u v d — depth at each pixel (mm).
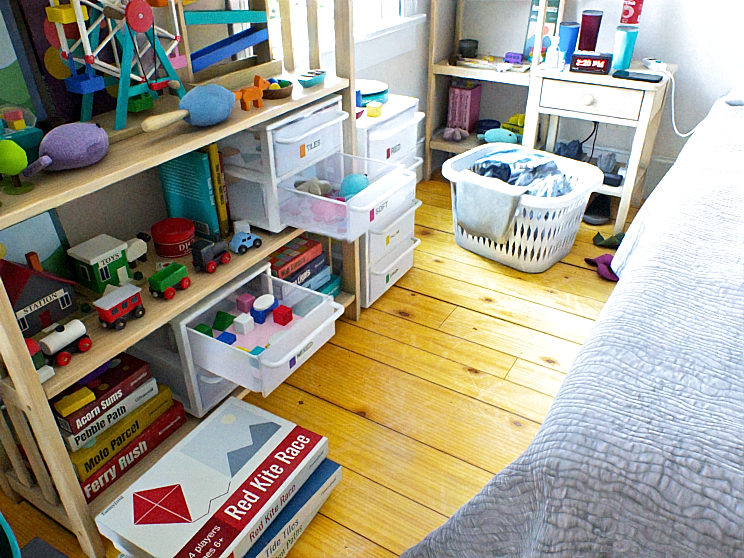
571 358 1708
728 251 1178
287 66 1572
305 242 1707
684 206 1345
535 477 808
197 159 1319
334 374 1659
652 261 1148
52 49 1104
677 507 705
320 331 1255
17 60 1057
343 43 1449
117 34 1170
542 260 2051
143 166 1034
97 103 1199
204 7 1501
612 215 2465
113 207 1432
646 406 824
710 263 1141
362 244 1783
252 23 1561
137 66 1226
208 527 1083
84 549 1196
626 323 987
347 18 1414
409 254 2049
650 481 724
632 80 2067
